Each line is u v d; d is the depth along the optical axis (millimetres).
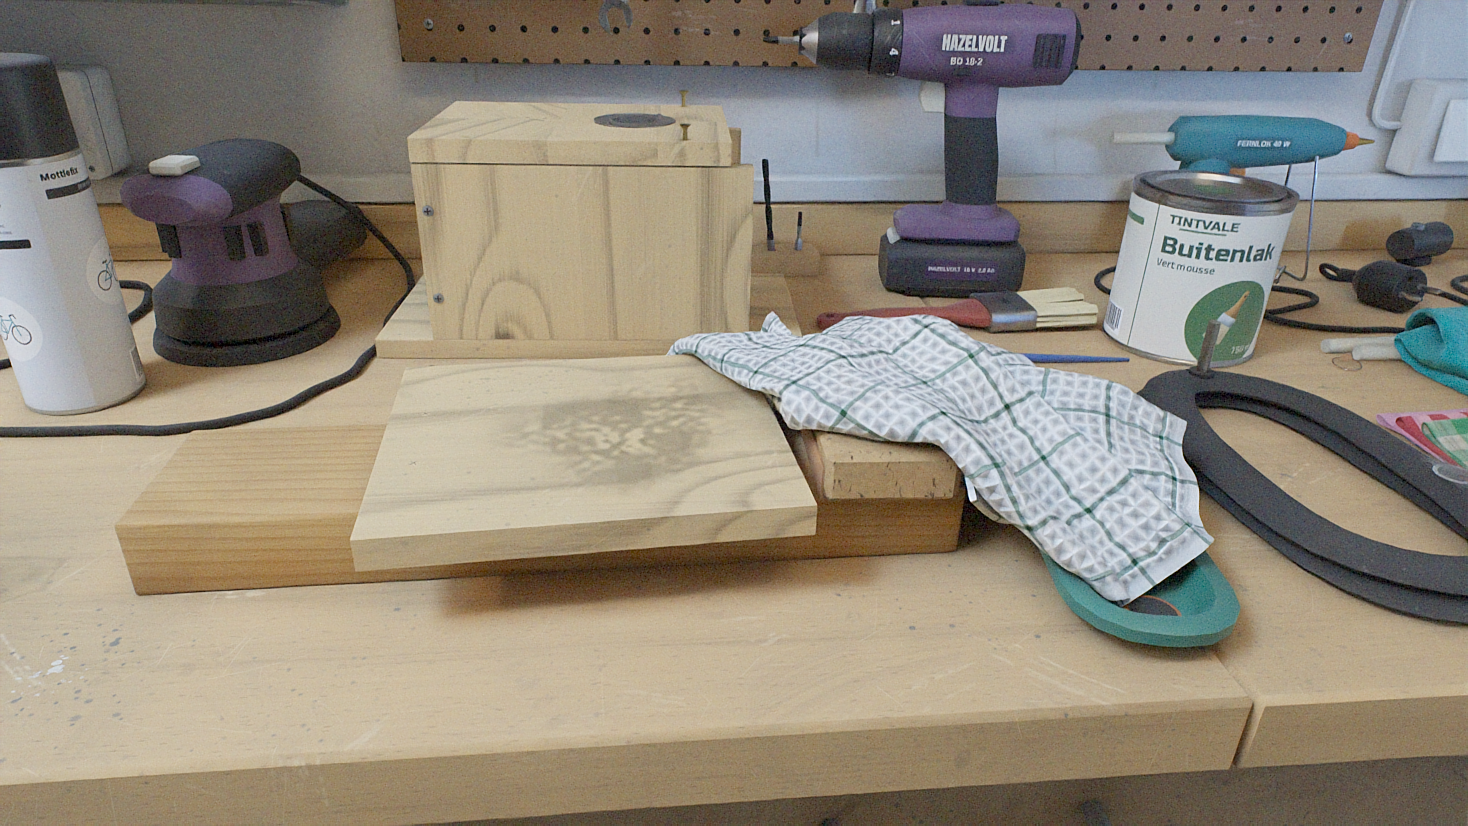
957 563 461
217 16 782
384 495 404
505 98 834
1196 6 836
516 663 390
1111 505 440
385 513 392
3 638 397
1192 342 677
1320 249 958
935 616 424
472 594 430
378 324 722
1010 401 468
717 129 651
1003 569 457
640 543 399
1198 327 672
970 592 440
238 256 638
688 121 676
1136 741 384
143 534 410
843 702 375
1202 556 436
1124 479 436
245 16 784
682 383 513
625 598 430
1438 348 677
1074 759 385
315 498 429
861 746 370
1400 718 394
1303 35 858
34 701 366
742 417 478
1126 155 915
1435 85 883
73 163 540
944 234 784
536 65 824
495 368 525
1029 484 447
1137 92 889
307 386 622
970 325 738
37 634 400
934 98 761
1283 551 467
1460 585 422
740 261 646
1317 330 755
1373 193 934
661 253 641
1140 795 459
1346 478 544
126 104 805
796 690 380
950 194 792
